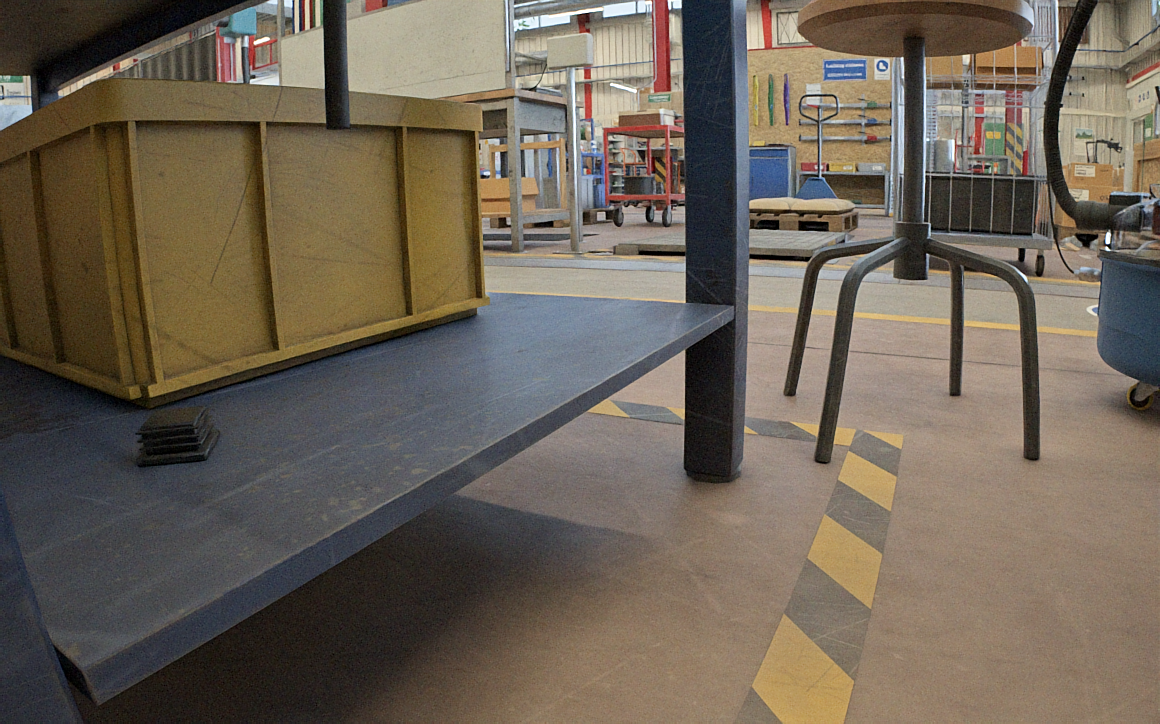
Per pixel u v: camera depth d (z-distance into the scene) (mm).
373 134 572
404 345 599
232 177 458
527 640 528
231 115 441
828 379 849
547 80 18388
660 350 566
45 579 215
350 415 411
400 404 431
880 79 8349
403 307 630
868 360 1357
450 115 644
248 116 454
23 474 310
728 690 461
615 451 927
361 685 469
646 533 701
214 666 477
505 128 3787
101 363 441
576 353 554
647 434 987
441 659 503
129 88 372
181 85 404
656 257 3411
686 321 672
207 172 440
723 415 794
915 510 714
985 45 856
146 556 238
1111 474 755
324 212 537
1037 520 664
